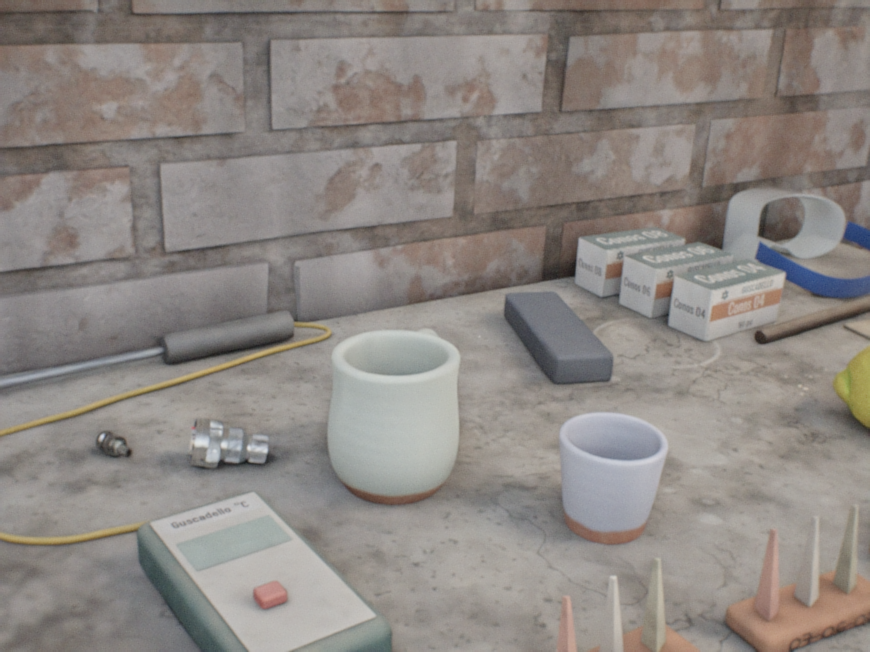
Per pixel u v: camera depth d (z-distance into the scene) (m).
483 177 0.974
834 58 1.170
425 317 0.940
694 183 1.124
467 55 0.919
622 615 0.547
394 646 0.517
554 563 0.589
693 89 1.072
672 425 0.757
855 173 1.263
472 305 0.974
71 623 0.524
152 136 0.800
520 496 0.656
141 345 0.852
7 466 0.667
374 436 0.614
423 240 0.965
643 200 1.095
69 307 0.809
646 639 0.501
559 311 0.897
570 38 0.973
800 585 0.539
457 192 0.966
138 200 0.814
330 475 0.671
